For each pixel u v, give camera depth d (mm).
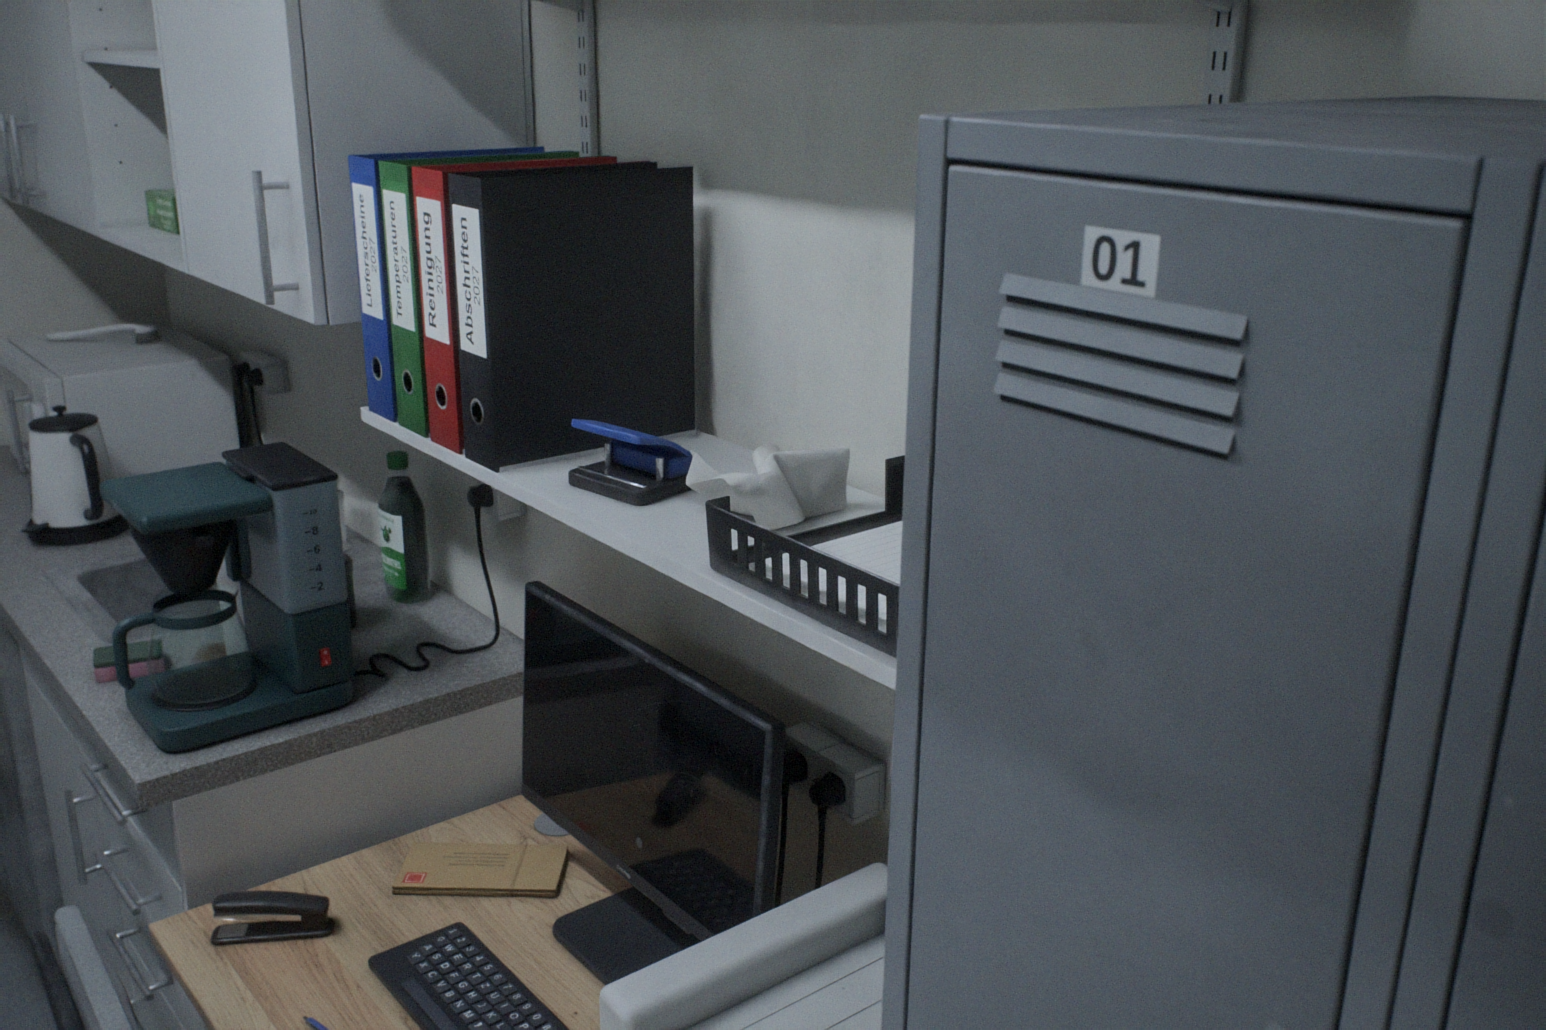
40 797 2688
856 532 1398
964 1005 804
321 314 1836
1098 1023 723
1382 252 529
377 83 1803
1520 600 514
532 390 1584
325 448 2820
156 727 1909
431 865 1970
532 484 1545
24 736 2640
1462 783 545
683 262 1667
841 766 1614
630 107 1772
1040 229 653
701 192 1692
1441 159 505
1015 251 667
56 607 2390
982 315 691
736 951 1423
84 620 2338
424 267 1622
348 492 2769
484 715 2152
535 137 1964
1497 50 963
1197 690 634
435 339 1637
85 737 2260
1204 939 659
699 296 1736
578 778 1821
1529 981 539
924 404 735
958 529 733
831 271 1537
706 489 1442
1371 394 543
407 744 2081
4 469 3119
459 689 2113
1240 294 579
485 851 2005
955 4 1328
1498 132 617
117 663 1921
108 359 2938
